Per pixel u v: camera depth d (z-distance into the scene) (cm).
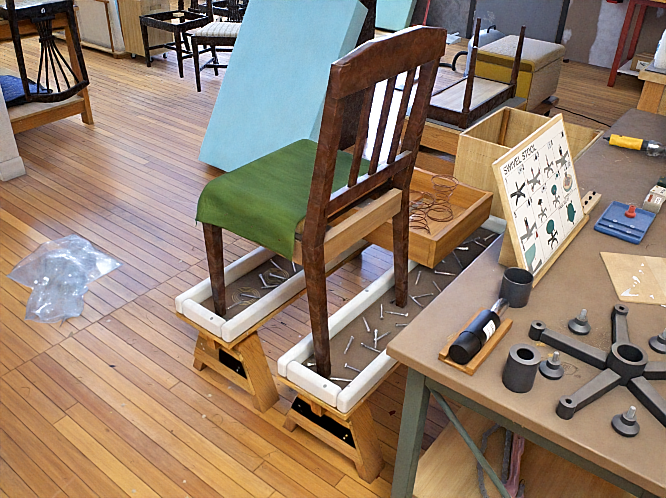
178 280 266.3
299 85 322.9
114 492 176.5
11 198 325.2
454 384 121.1
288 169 175.9
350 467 186.6
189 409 204.5
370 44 126.6
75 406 203.8
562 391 118.4
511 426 121.7
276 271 214.7
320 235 148.0
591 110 468.7
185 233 299.4
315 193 140.0
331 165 135.8
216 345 195.6
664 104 258.0
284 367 169.2
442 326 134.3
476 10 630.0
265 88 334.5
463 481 164.8
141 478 180.9
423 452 192.1
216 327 182.8
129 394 209.3
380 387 215.6
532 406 115.0
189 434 195.6
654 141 215.8
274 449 191.6
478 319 127.9
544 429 111.3
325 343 165.3
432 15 663.4
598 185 196.1
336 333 187.0
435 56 150.4
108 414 201.4
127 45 543.8
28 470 181.6
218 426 198.8
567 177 167.3
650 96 259.2
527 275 141.6
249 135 337.9
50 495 174.7
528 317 137.7
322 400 165.0
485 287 147.1
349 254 223.8
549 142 159.5
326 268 213.8
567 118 451.6
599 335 132.9
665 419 110.4
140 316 244.9
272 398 206.8
